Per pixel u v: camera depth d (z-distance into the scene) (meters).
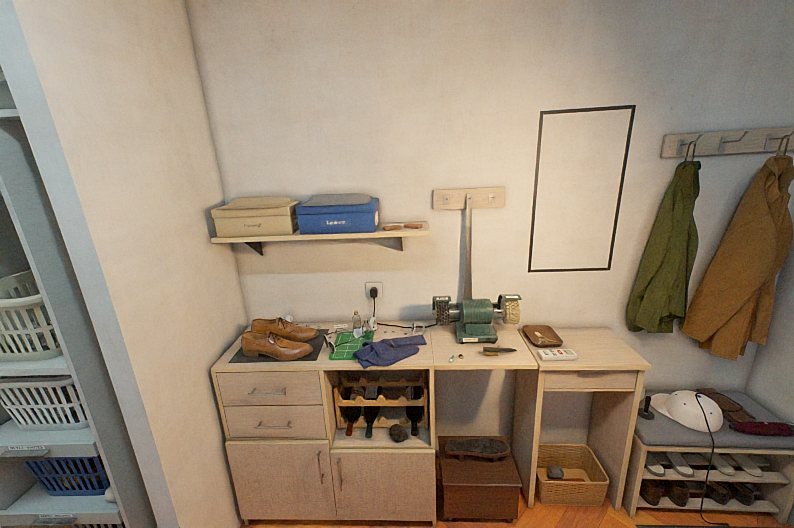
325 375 1.484
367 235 1.460
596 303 1.723
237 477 1.617
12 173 1.024
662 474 1.620
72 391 1.297
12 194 1.022
